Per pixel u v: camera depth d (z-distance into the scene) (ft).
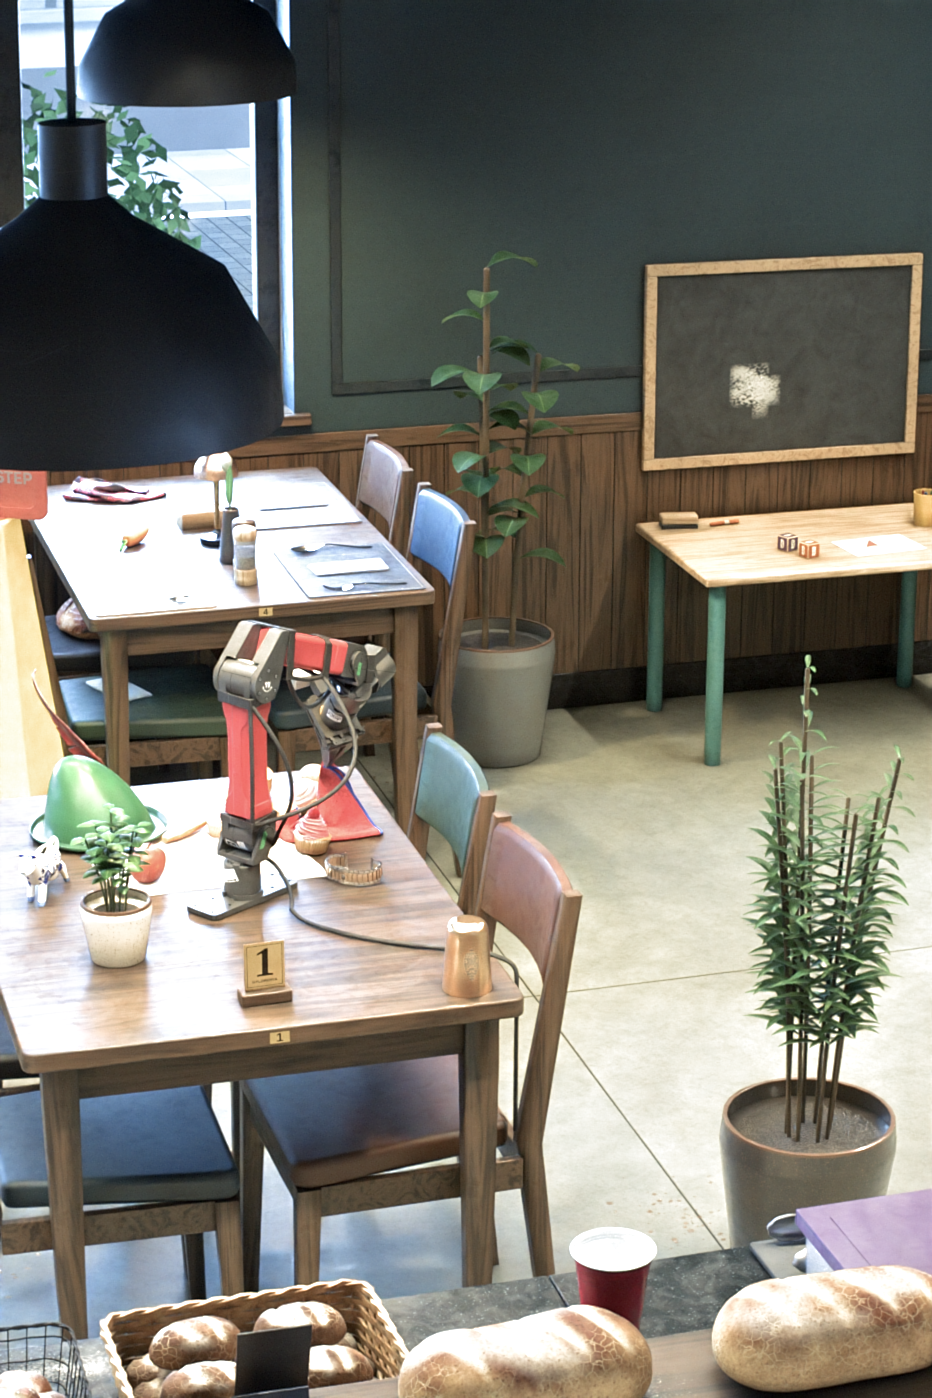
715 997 20.713
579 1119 18.942
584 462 25.918
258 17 14.453
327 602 21.367
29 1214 17.727
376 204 24.688
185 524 23.105
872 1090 19.306
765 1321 9.506
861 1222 10.885
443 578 25.900
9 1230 14.899
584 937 21.723
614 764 25.212
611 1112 19.034
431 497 22.862
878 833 15.927
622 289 25.520
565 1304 11.083
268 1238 17.468
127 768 21.480
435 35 24.366
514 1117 15.574
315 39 24.105
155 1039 14.406
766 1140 16.567
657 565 26.065
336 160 24.456
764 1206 16.373
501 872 16.199
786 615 26.926
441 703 22.329
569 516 26.039
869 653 27.272
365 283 24.879
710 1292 11.141
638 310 25.620
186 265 7.780
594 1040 20.059
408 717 21.955
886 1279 9.678
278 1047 14.758
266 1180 18.160
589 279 25.409
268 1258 17.240
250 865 15.947
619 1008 20.547
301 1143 15.404
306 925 15.745
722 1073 19.566
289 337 24.987
